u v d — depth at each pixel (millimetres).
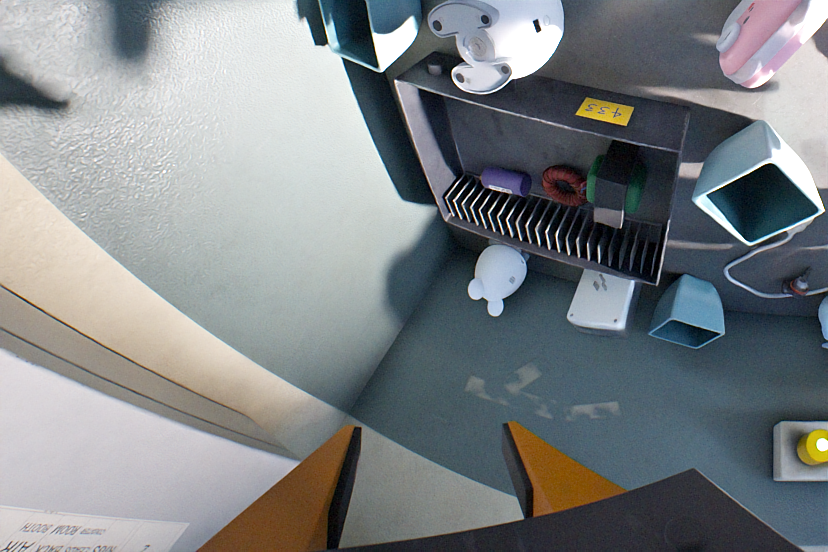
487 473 282
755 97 358
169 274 142
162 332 125
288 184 276
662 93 370
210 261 179
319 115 323
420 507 223
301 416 225
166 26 156
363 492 215
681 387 433
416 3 349
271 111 260
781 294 509
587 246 415
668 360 471
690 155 401
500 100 333
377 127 418
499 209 450
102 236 101
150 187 139
